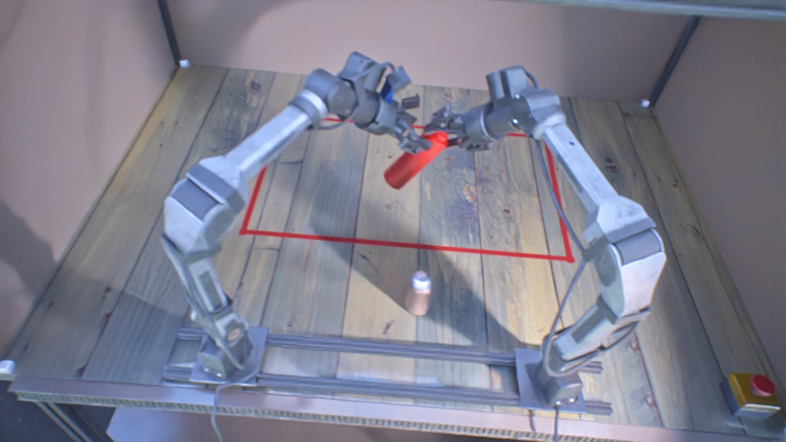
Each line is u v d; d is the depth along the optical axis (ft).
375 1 5.181
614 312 2.610
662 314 4.026
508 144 5.258
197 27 5.502
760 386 3.400
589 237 2.555
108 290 3.865
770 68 4.075
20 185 3.542
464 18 5.257
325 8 5.264
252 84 5.657
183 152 4.886
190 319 3.747
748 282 4.103
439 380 3.558
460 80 5.781
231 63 5.793
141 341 3.615
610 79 5.672
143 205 4.427
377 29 5.396
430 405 3.440
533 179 4.940
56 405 3.870
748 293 4.093
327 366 3.574
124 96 4.769
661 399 3.572
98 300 3.805
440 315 3.895
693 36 5.168
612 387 3.606
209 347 3.220
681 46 5.287
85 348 3.559
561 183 4.927
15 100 3.434
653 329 3.933
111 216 4.327
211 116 5.258
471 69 5.674
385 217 4.507
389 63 2.912
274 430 5.001
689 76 5.170
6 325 3.529
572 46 5.414
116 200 4.445
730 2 1.404
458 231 4.453
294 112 2.714
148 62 5.168
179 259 2.484
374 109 3.086
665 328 3.945
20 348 3.534
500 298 4.028
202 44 5.644
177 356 3.558
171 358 3.546
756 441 3.439
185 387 3.432
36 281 3.787
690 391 3.625
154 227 4.279
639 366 3.724
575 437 3.419
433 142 3.584
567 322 3.925
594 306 2.747
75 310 3.742
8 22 3.325
